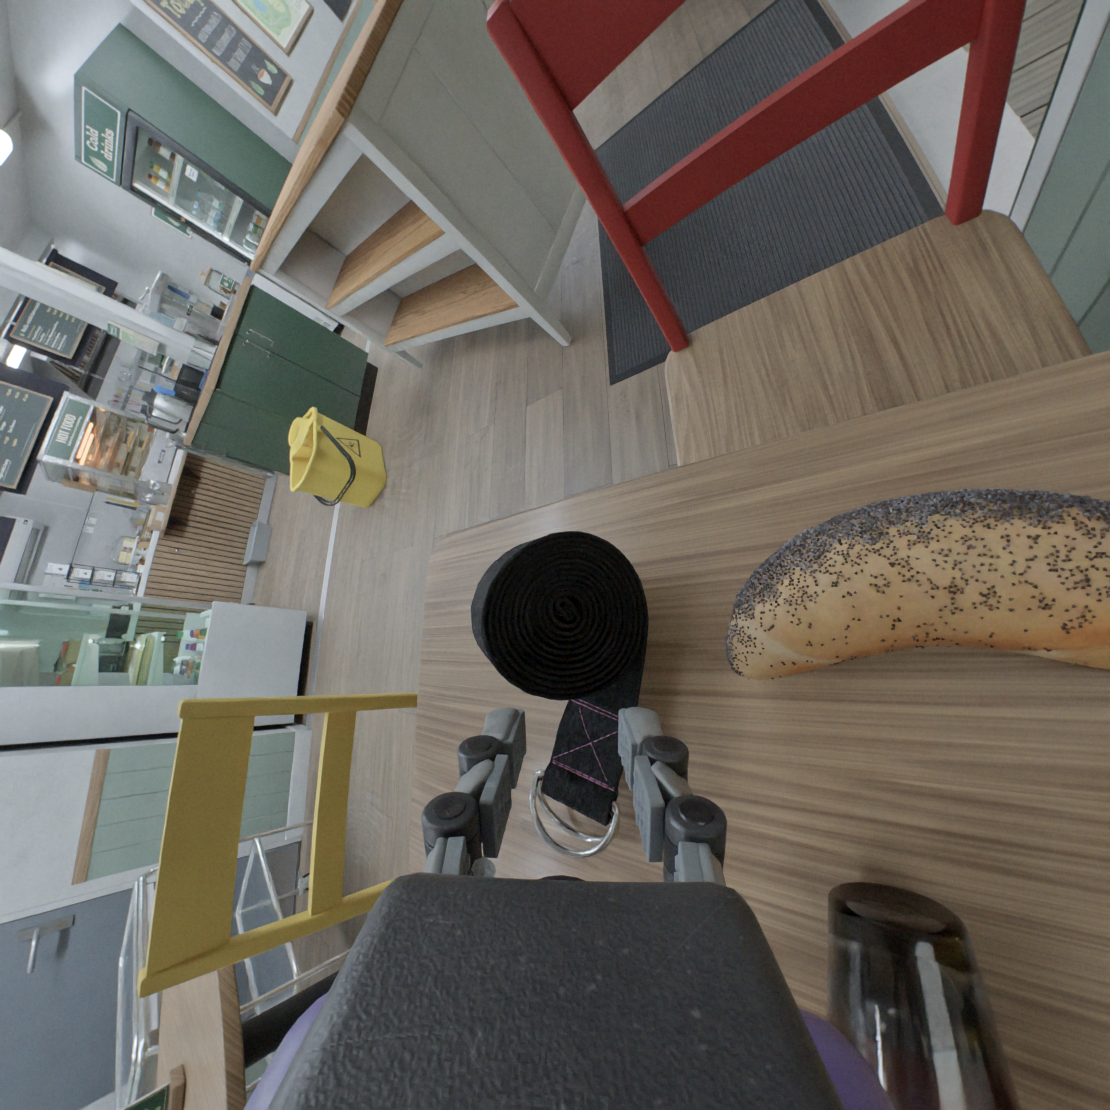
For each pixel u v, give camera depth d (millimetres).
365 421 2492
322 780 578
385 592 1872
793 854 142
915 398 362
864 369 398
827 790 140
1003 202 639
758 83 1066
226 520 3525
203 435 2168
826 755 143
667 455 1040
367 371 2550
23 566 3764
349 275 1535
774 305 478
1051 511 92
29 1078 1100
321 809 569
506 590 162
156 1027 842
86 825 1363
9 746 1362
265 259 1404
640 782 92
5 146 2058
